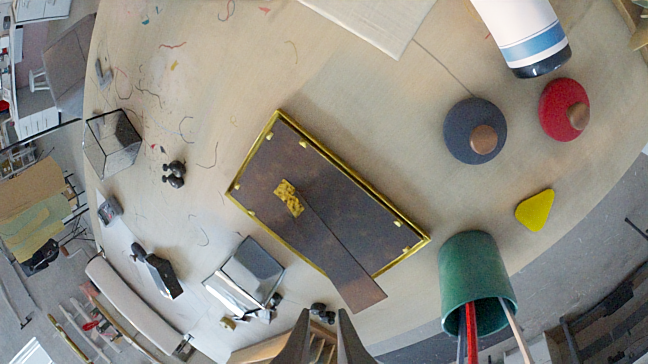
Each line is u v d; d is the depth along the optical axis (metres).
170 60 0.270
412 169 0.239
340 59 0.218
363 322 0.359
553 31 0.107
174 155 0.331
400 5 0.182
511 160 0.204
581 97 0.142
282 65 0.235
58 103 0.549
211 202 0.343
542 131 0.182
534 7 0.106
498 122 0.180
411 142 0.229
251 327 0.485
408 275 0.293
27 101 1.634
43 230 1.271
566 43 0.109
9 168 2.791
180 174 0.324
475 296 0.166
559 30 0.107
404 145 0.232
